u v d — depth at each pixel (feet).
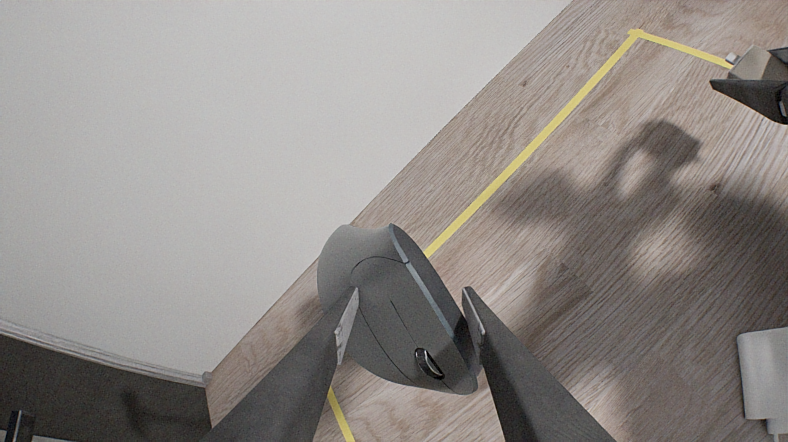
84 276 1.411
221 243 1.722
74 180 1.170
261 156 1.565
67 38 0.887
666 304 0.962
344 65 1.494
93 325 1.578
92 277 1.438
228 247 1.756
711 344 0.820
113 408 3.140
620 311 1.050
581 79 1.544
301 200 1.809
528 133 1.602
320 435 1.514
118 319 1.645
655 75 1.303
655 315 0.971
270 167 1.619
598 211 1.248
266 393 0.256
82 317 1.516
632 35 1.455
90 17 0.894
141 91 1.143
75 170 1.152
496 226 1.495
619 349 0.999
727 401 0.720
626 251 1.121
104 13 0.913
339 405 1.537
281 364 0.306
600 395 0.969
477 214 1.579
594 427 0.199
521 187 1.503
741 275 0.836
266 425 0.216
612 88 1.419
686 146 1.112
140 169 1.309
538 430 0.208
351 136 1.728
